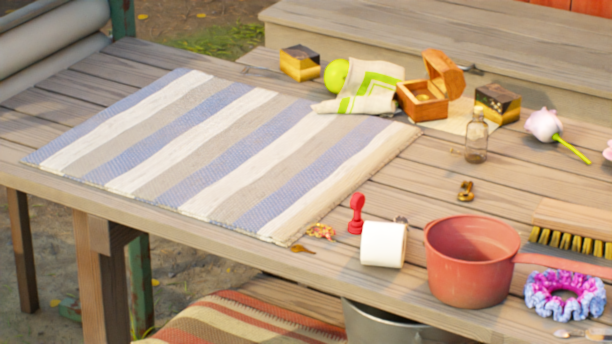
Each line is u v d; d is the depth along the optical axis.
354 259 2.091
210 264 3.631
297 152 2.391
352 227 2.158
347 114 2.527
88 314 2.428
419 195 2.270
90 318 2.429
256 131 2.466
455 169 2.351
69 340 3.323
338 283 2.043
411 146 2.430
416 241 2.138
